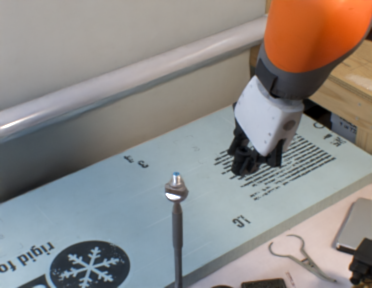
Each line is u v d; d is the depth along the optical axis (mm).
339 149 1579
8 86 1397
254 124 1119
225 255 1326
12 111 1380
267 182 1488
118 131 1627
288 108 1069
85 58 1479
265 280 1292
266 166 1532
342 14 910
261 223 1387
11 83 1398
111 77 1481
